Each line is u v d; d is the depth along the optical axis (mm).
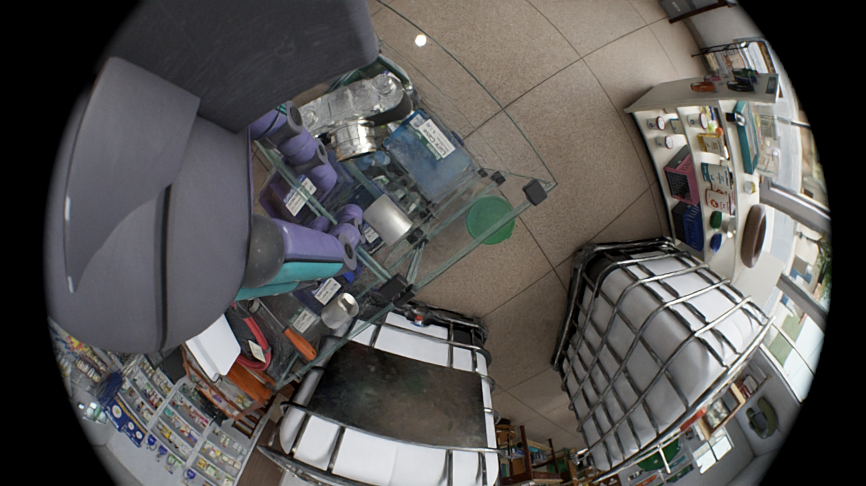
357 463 544
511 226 1053
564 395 2044
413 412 778
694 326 472
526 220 1261
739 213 388
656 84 741
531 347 1687
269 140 54
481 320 1531
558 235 1285
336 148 167
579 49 775
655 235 1218
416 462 604
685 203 928
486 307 1527
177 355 1406
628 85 811
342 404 707
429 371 1003
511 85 946
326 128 153
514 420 2283
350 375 841
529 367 1800
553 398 2061
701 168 582
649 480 1660
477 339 1387
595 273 1115
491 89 967
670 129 802
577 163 1093
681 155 805
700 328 421
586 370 1122
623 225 1217
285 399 2520
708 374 304
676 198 942
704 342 375
